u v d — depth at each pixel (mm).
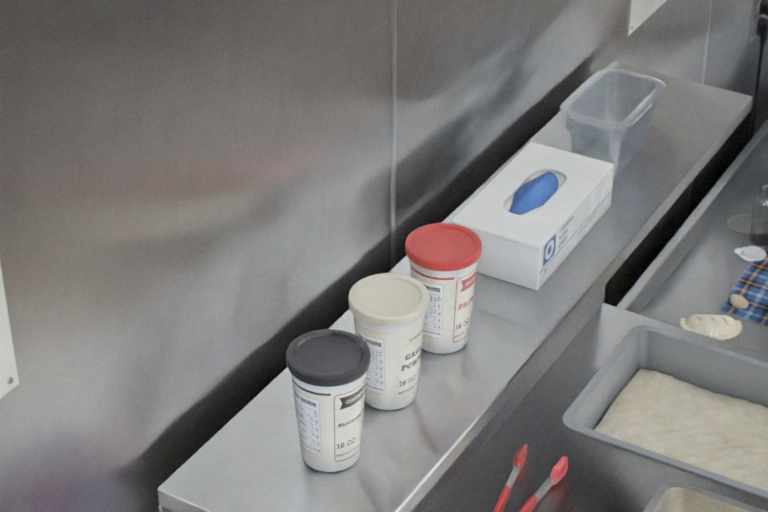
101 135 1484
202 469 1718
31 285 1455
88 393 1584
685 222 3098
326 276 1960
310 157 1842
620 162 2262
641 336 2726
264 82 1709
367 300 1750
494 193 2075
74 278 1510
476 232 2007
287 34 1722
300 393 1661
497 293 1998
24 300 1452
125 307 1599
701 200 3354
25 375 1484
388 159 2017
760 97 3558
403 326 1729
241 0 1625
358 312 1731
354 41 1855
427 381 1847
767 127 3427
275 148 1768
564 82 2472
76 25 1406
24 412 1499
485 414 1805
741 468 2520
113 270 1563
